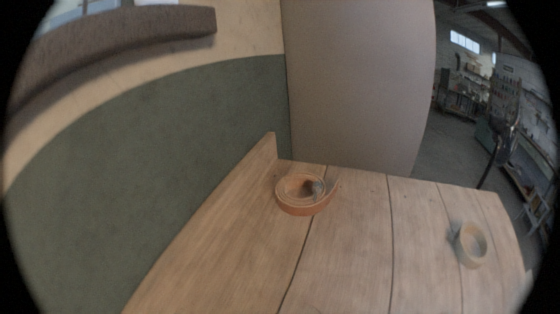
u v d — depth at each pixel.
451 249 0.186
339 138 0.556
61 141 0.060
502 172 1.229
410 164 0.500
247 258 0.249
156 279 0.146
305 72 0.470
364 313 0.157
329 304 0.179
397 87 0.390
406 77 0.361
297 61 0.458
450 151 1.881
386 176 0.374
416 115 0.407
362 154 0.556
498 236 0.143
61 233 0.056
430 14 0.209
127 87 0.116
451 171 1.527
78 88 0.065
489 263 0.117
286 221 0.304
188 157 0.219
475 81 2.422
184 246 0.193
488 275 0.102
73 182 0.075
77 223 0.076
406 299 0.154
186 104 0.198
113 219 0.118
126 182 0.134
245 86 0.316
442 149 1.943
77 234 0.074
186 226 0.214
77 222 0.076
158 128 0.166
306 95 0.513
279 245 0.266
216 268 0.235
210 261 0.245
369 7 0.284
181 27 0.124
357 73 0.417
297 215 0.308
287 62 0.469
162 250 0.182
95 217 0.097
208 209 0.239
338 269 0.220
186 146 0.212
